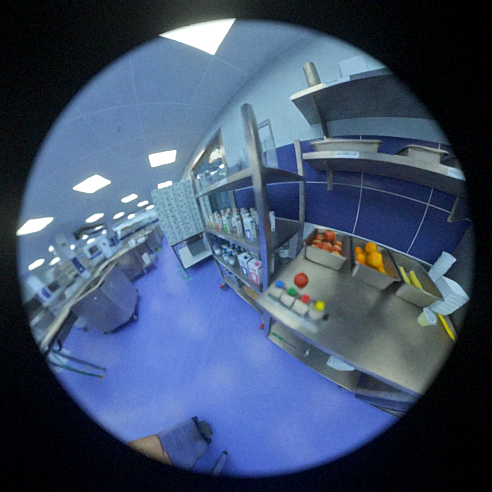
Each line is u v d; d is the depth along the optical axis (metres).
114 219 3.157
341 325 0.188
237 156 0.877
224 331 0.928
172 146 1.045
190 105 0.366
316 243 0.527
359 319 0.169
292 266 0.490
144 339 0.667
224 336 0.874
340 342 0.146
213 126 0.792
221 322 1.033
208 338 0.849
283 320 0.274
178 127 0.655
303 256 0.540
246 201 1.150
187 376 0.431
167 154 1.215
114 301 0.595
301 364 0.486
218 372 0.516
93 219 1.236
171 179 2.837
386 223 0.247
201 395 0.286
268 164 0.707
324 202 0.548
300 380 0.356
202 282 1.680
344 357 0.105
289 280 0.419
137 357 0.414
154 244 3.249
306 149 0.428
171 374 0.403
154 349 0.597
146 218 6.235
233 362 0.613
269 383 0.398
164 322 0.973
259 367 0.550
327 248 0.480
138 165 0.993
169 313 1.118
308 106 0.149
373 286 0.231
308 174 0.530
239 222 0.563
